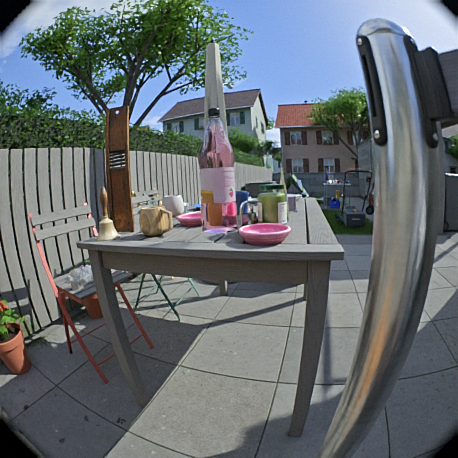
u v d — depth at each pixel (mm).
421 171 142
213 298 1912
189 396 909
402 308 164
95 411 719
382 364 177
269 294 1928
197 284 2192
